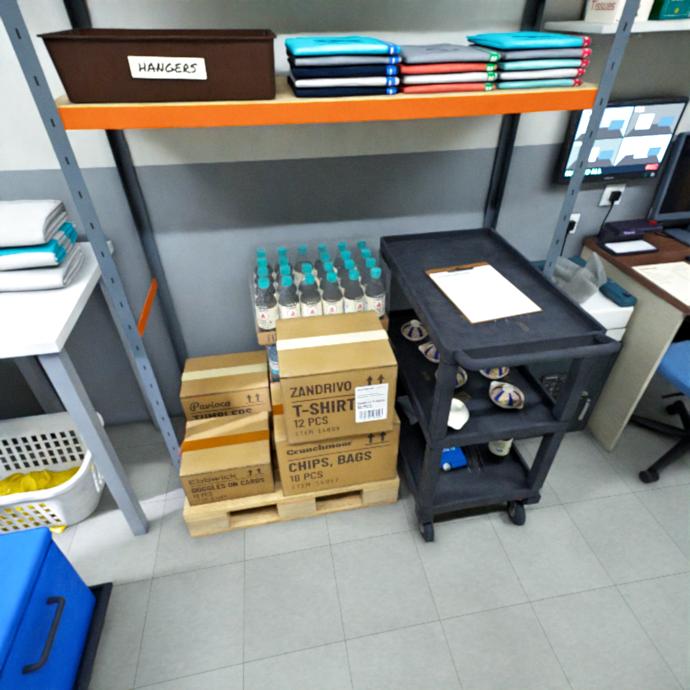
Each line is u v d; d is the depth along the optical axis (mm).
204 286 1756
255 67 1001
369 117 1084
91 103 995
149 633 1407
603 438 1976
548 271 1456
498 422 1386
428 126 1555
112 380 1940
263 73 1011
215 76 998
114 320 1691
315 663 1340
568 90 1138
